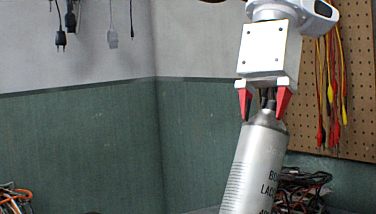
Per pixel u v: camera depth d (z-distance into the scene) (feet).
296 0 2.872
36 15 6.140
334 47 4.441
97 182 6.592
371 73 4.286
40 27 6.170
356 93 4.426
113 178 6.689
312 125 4.849
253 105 5.520
